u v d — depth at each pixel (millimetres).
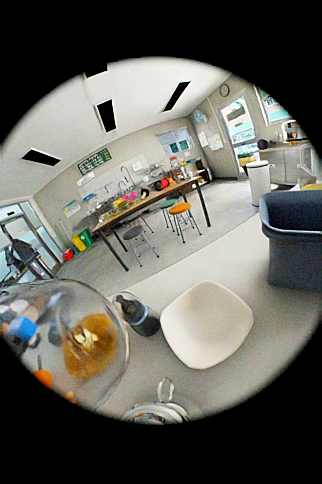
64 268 3316
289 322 109
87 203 3782
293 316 111
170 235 2142
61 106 983
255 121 1614
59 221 3795
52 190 3320
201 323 181
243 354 115
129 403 103
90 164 3357
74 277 2431
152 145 3569
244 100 1459
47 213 3553
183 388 108
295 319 106
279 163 1452
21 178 1863
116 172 3685
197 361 119
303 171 1113
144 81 1209
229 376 99
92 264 2572
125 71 879
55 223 3776
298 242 94
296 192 135
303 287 122
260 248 249
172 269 338
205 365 108
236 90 1405
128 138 3306
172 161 3935
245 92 1292
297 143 950
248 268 228
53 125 1243
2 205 1870
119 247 2678
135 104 1839
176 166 3742
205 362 114
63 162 2738
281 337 102
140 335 211
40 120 964
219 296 197
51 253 3329
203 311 198
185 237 1888
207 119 2722
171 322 194
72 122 1475
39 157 1732
